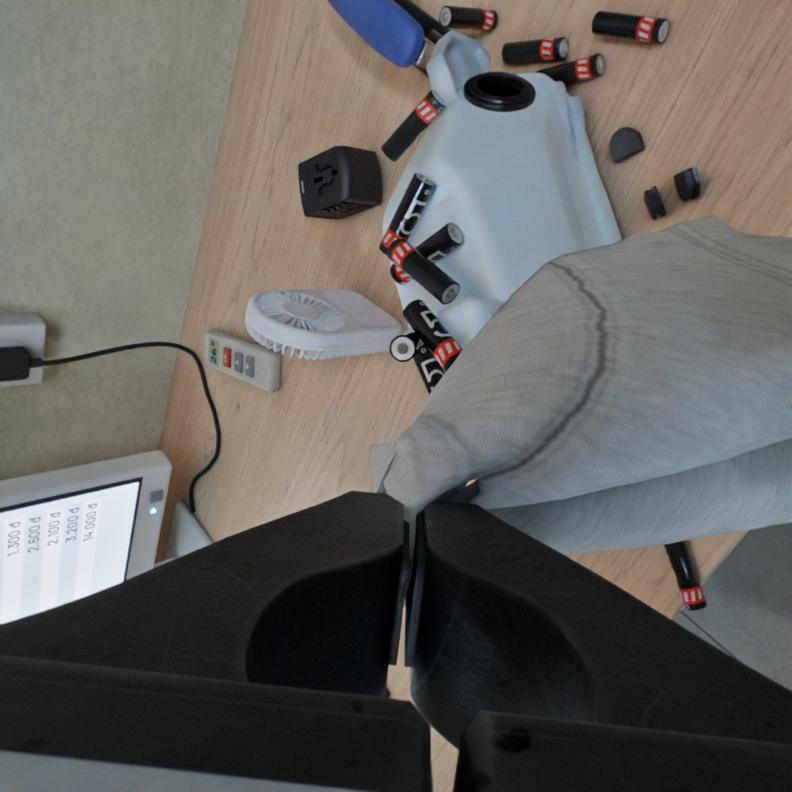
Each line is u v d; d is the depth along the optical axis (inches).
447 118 15.63
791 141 14.49
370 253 24.39
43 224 27.66
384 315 23.63
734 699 2.04
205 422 35.10
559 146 16.20
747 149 15.12
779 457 7.57
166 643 2.01
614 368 4.67
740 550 44.47
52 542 28.50
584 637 2.34
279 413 30.04
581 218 16.46
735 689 2.10
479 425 4.03
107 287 31.34
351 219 24.87
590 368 4.58
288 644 2.59
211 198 31.65
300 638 2.66
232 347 30.83
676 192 16.36
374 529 3.24
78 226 28.69
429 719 3.10
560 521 5.30
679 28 15.79
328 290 24.12
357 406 26.11
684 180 15.49
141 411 37.31
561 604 2.60
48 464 35.22
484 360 5.12
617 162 17.23
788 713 2.00
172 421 37.85
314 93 25.38
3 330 28.03
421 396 23.54
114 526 30.47
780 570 42.86
